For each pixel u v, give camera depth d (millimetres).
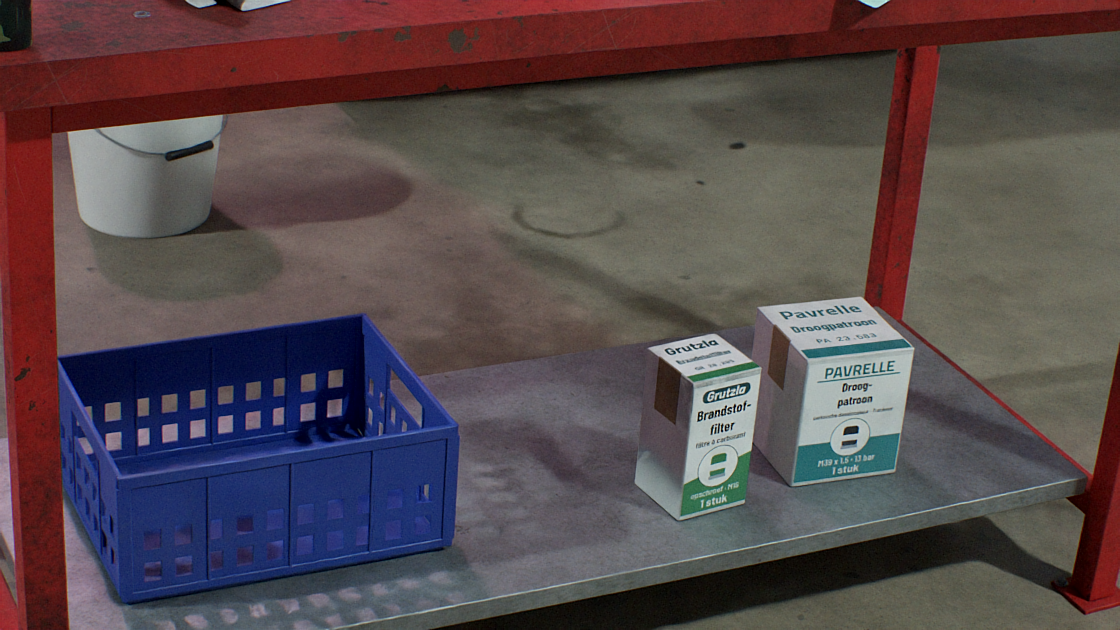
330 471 2571
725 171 4259
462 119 4397
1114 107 4747
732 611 2939
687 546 2742
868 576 3036
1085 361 3659
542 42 2223
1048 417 3477
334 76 2195
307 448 2545
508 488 2834
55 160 4087
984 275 3929
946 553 3101
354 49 2139
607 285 3783
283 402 2856
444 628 2858
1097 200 4276
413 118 4384
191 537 2532
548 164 4227
